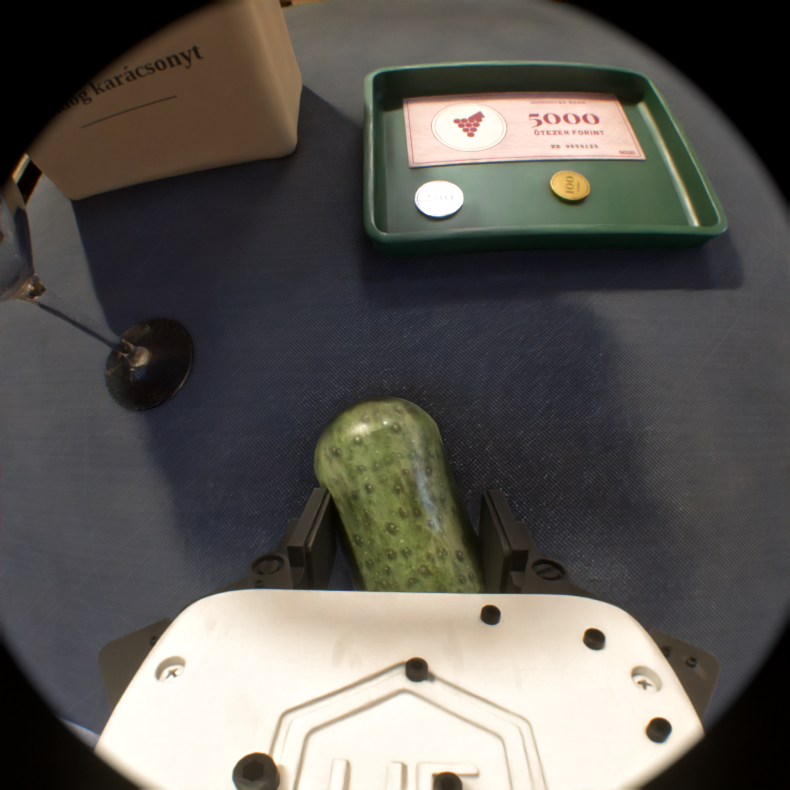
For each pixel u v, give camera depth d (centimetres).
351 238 23.0
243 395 20.8
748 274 20.4
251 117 22.2
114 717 5.3
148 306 23.0
